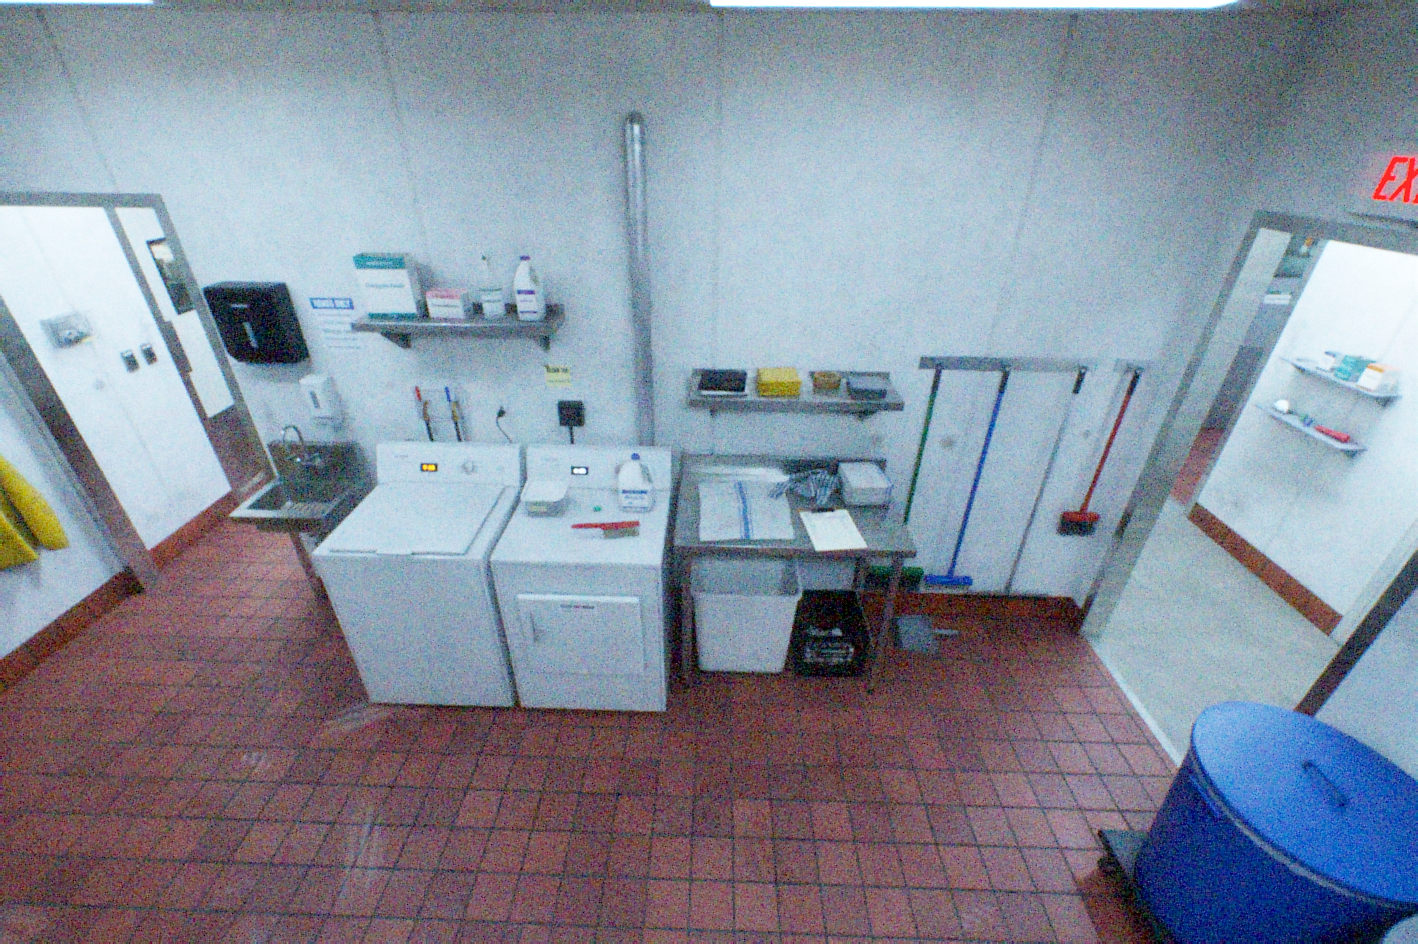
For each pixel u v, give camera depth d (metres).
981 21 2.067
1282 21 2.042
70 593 3.199
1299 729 1.806
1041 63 2.121
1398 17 1.783
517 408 2.860
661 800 2.462
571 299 2.591
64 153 2.362
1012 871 2.237
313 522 2.714
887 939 2.046
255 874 2.208
